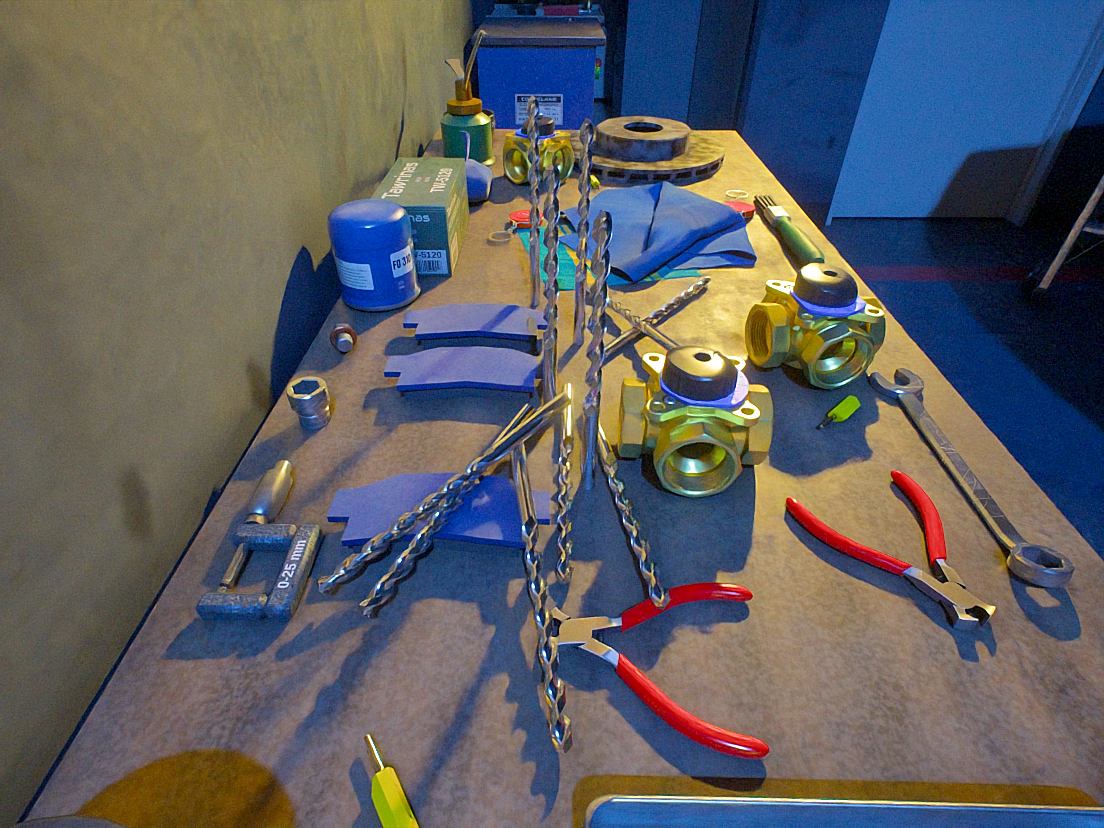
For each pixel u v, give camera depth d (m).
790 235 0.701
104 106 0.315
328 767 0.273
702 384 0.374
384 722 0.288
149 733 0.285
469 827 0.255
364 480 0.413
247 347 0.461
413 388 0.473
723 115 3.093
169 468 0.370
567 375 0.510
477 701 0.296
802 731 0.286
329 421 0.462
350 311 0.593
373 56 0.769
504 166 0.880
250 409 0.466
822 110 2.752
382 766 0.267
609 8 4.755
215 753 0.278
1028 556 0.359
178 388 0.377
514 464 0.379
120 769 0.273
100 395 0.314
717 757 0.277
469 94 0.902
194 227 0.393
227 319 0.432
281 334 0.517
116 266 0.324
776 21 2.550
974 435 0.452
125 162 0.330
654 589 0.328
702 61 3.561
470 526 0.359
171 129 0.369
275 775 0.271
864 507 0.396
